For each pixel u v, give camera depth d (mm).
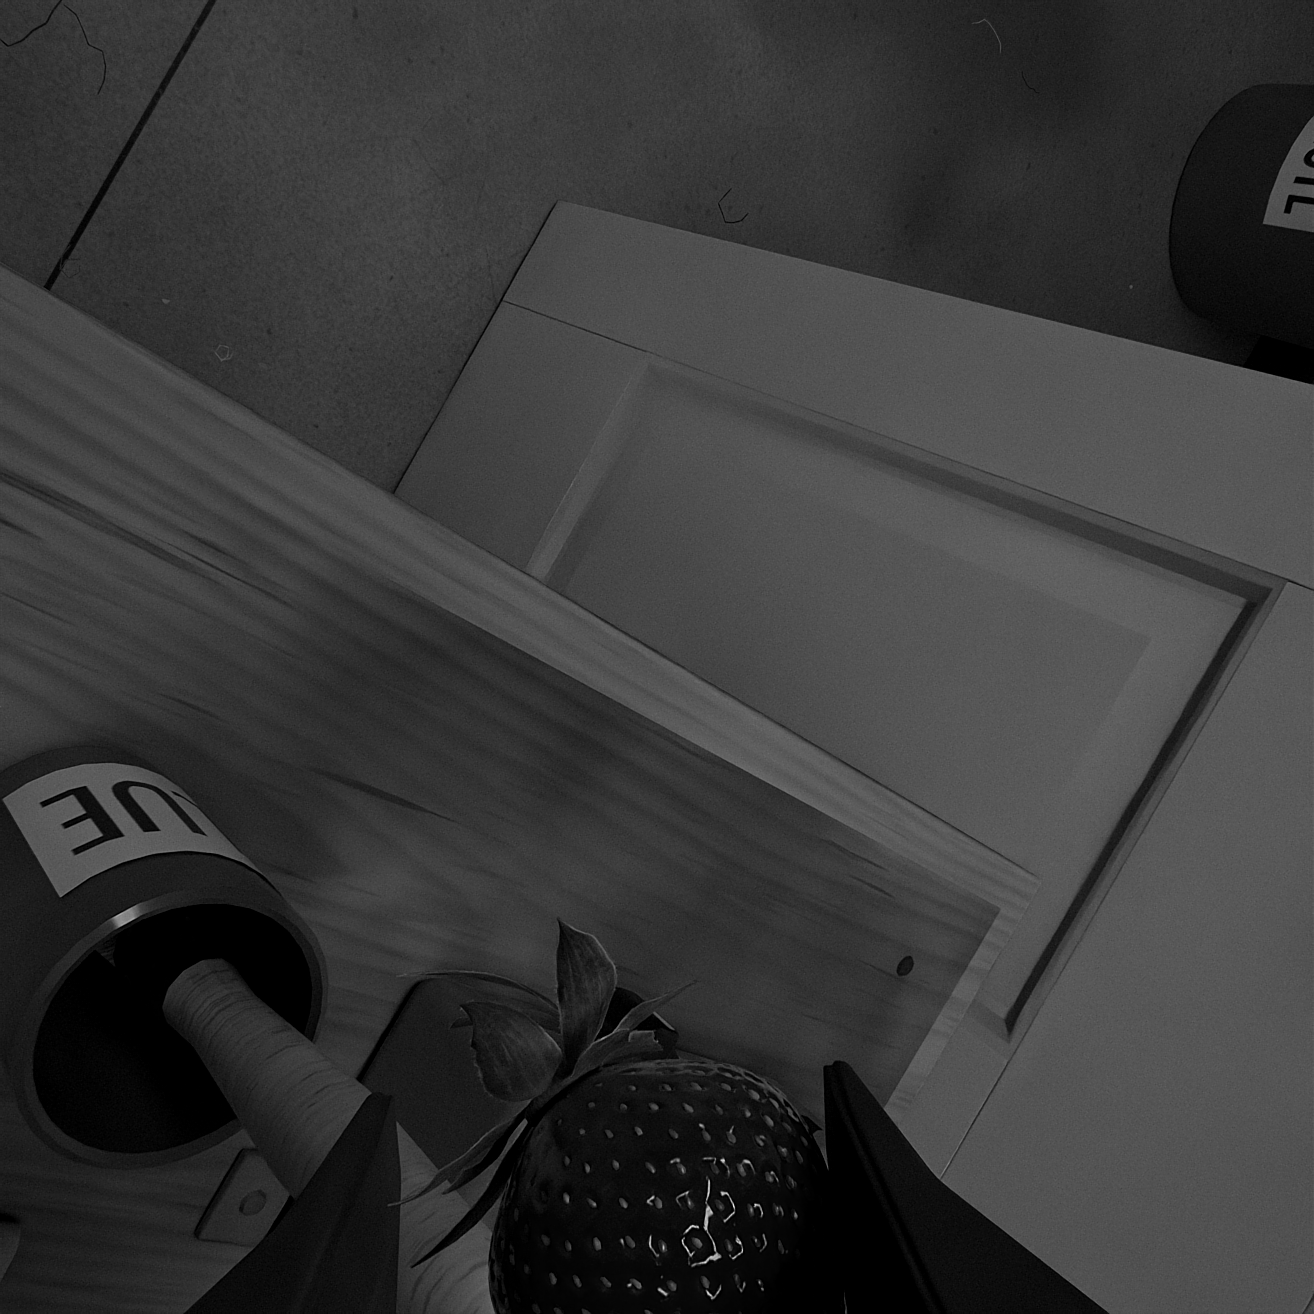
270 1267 139
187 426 358
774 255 1131
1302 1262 656
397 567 406
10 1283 415
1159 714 803
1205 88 1849
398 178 1270
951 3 1560
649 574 1103
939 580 925
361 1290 152
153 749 383
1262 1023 703
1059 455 893
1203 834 754
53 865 318
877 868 585
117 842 321
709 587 1056
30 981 297
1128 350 887
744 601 1029
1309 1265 654
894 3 1516
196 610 376
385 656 414
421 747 433
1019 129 1684
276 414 1281
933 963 632
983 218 1701
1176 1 1762
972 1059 793
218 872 317
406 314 1319
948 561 925
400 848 442
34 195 1107
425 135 1270
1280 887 719
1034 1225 740
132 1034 359
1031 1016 781
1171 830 765
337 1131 295
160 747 384
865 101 1539
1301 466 789
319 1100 301
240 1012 325
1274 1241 666
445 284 1331
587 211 1320
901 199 1617
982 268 1729
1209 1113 704
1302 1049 687
